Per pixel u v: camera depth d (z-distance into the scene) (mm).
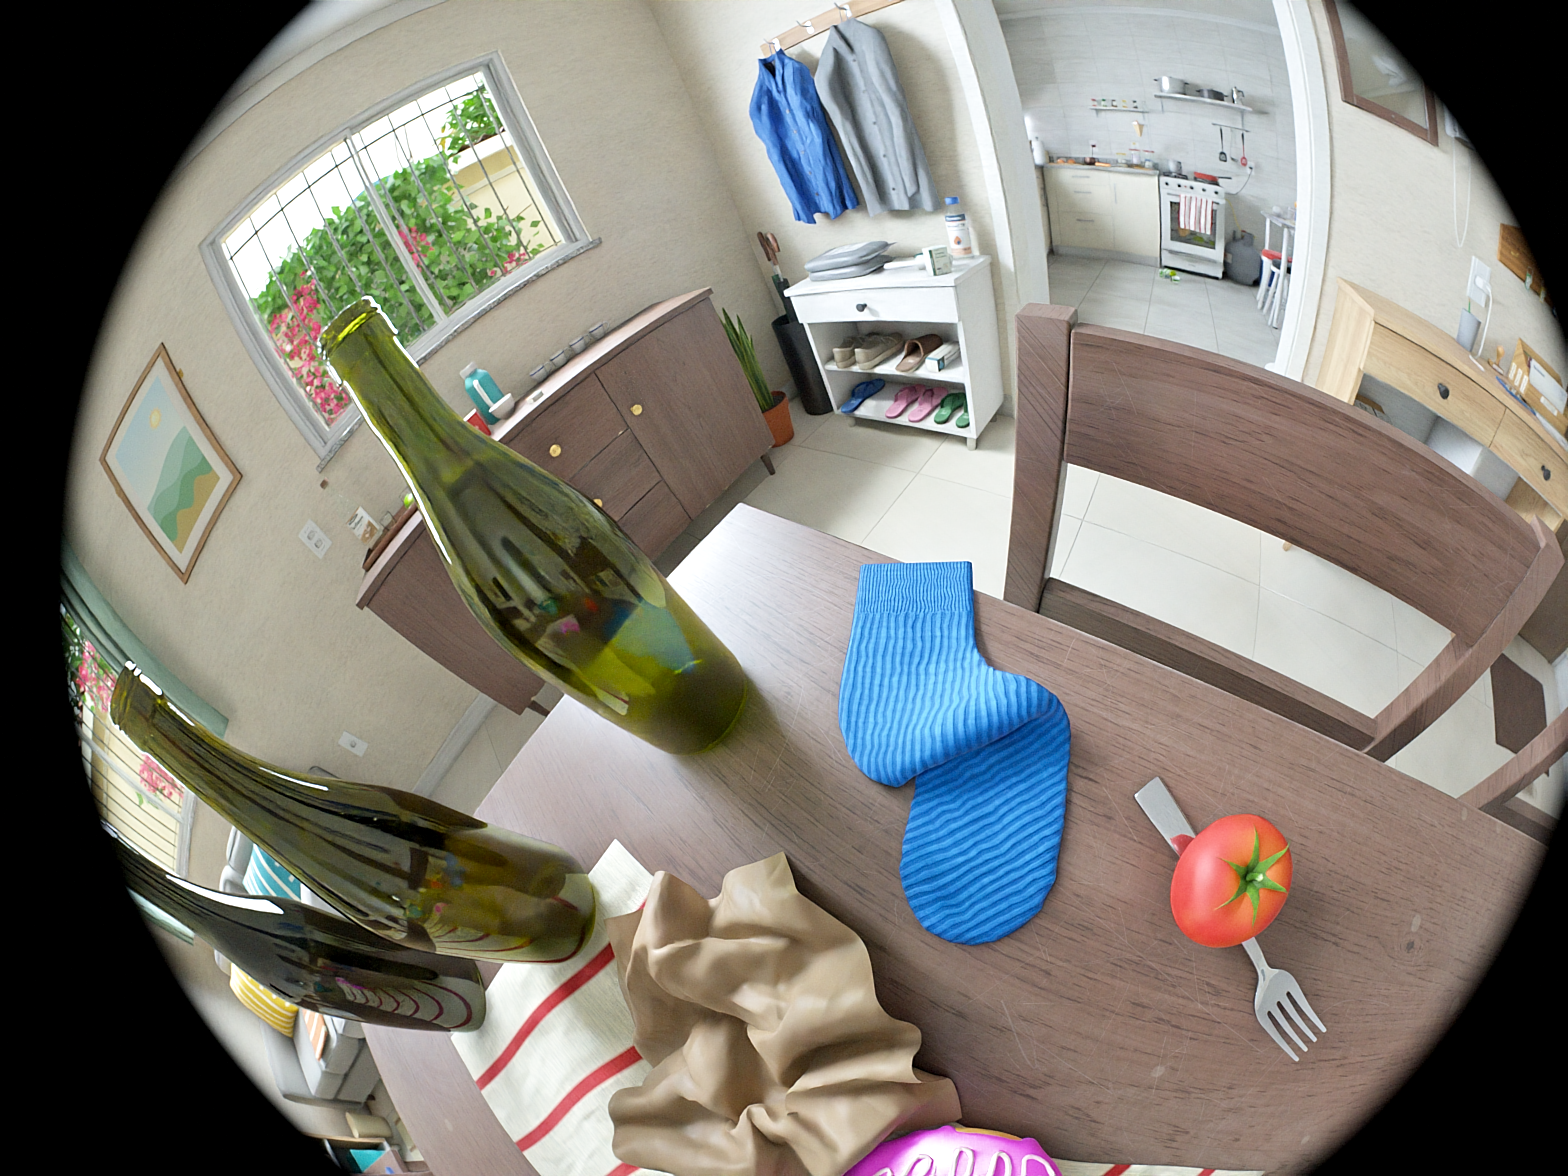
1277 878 77
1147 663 200
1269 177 1248
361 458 799
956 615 255
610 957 169
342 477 759
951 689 218
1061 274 2610
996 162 837
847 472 1640
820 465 1721
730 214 1474
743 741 247
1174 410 173
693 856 207
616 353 1047
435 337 875
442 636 894
